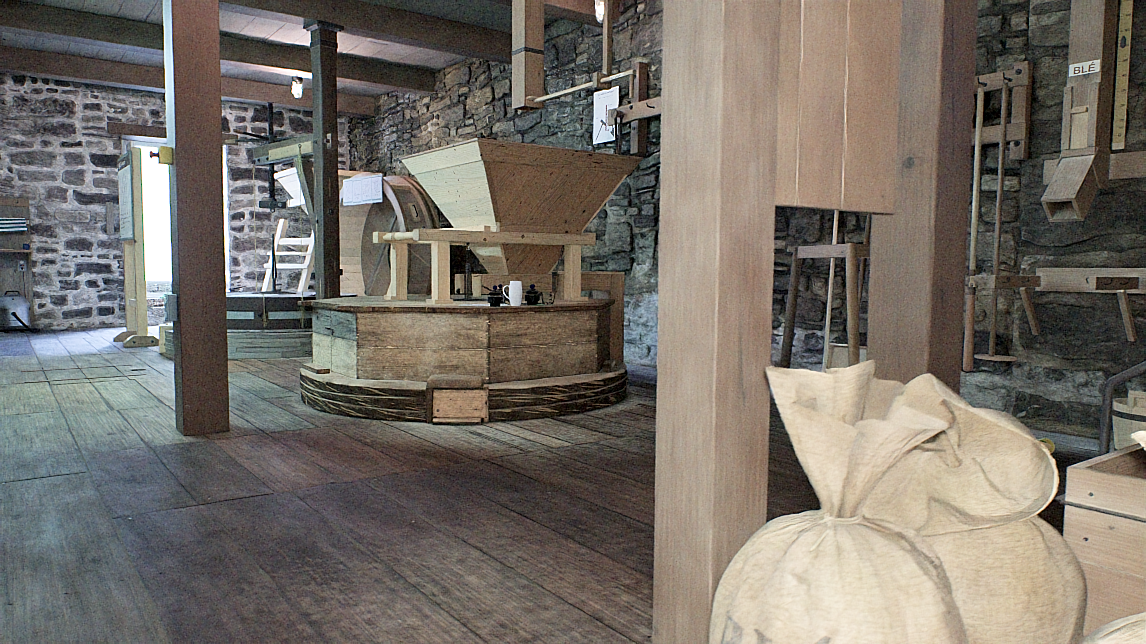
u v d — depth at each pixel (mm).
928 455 1195
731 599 1029
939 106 1741
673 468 1351
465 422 4107
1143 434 741
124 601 1938
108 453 3439
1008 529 1139
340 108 10790
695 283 1292
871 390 1065
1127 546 1264
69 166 9841
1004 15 4222
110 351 7431
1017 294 4205
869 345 1897
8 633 1766
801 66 1458
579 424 4136
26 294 9636
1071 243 3975
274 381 5606
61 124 9760
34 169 9629
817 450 994
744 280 1291
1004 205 4235
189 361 3782
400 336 4304
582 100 7243
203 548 2301
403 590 2014
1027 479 1156
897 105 1651
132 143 10191
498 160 4649
